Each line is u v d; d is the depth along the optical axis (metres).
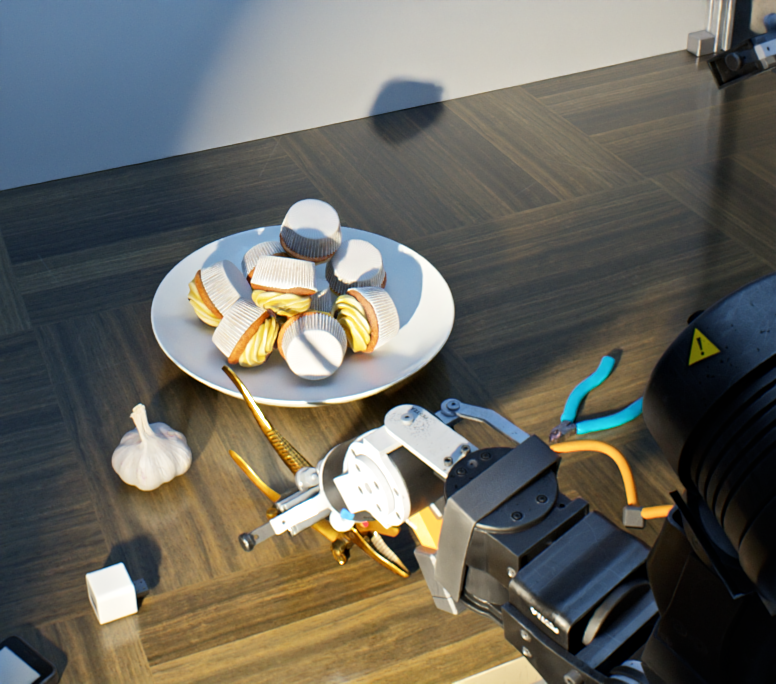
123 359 1.094
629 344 1.074
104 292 1.197
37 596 0.833
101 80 1.397
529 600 0.586
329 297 1.090
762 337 0.406
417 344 1.060
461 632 0.786
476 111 1.541
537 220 1.285
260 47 1.454
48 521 0.903
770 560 0.377
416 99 1.558
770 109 1.501
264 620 0.806
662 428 0.434
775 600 0.395
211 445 0.980
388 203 1.336
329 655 0.774
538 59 1.605
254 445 0.977
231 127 1.478
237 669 0.767
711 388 0.410
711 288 1.147
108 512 0.911
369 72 1.519
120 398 1.041
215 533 0.886
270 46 1.458
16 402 1.040
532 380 1.036
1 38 1.338
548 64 1.614
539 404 1.005
